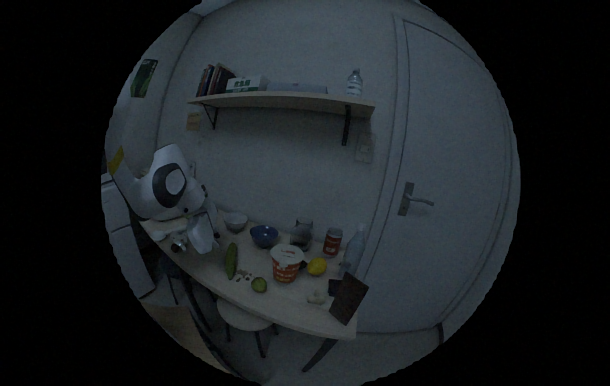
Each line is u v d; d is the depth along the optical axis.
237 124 0.784
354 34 0.579
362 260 0.711
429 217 0.625
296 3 0.598
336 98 0.487
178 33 0.631
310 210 0.751
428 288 0.654
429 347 0.388
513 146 0.322
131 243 0.491
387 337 0.707
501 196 0.463
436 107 0.551
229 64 0.754
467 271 0.573
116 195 0.394
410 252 0.665
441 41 0.442
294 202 0.764
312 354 0.601
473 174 0.536
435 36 0.446
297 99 0.548
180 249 0.451
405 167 0.630
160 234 0.461
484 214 0.527
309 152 0.717
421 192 0.624
